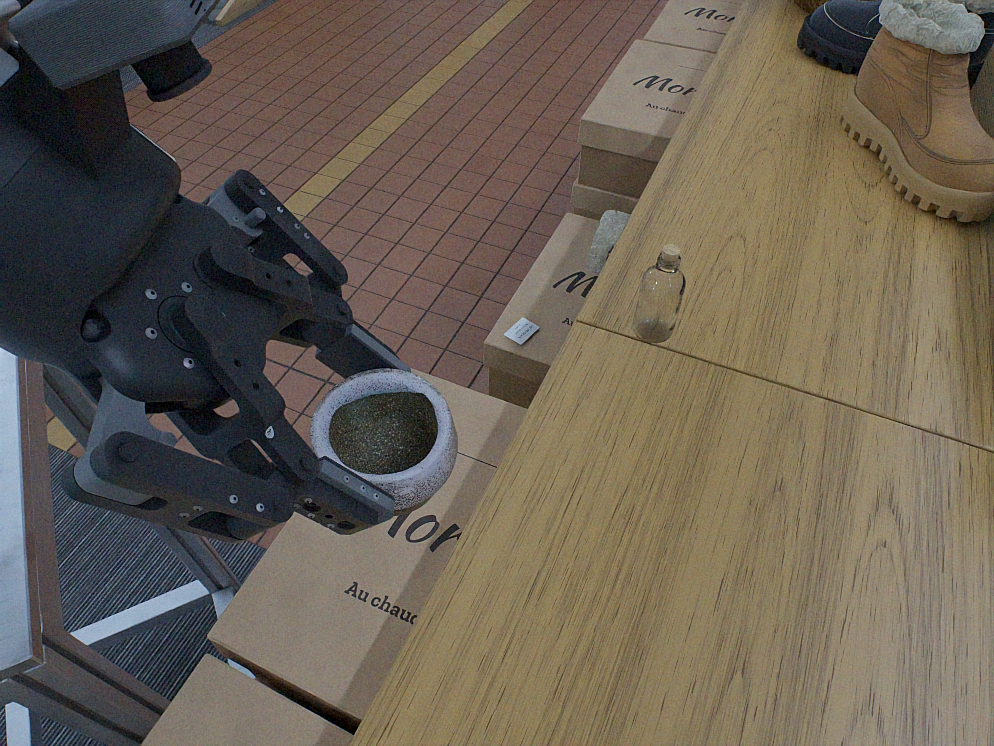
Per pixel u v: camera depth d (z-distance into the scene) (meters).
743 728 0.421
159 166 0.184
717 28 1.254
